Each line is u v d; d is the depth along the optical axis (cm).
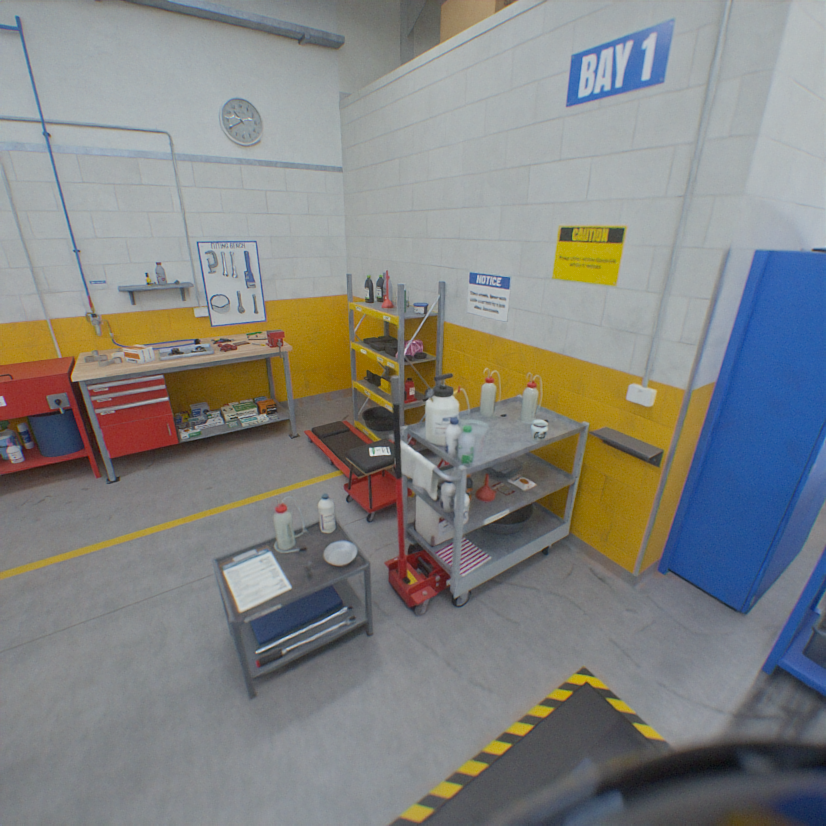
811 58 150.0
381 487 306.7
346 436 380.7
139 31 298.5
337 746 158.8
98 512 290.4
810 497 203.7
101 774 147.5
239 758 154.1
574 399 238.9
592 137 197.5
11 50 266.6
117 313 350.6
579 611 218.4
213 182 357.2
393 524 283.6
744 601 211.4
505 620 213.2
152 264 352.9
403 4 390.0
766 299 178.8
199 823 135.7
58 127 292.5
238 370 423.0
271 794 143.9
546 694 178.1
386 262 379.8
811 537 271.8
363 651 196.5
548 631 207.2
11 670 182.5
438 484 231.6
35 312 320.3
